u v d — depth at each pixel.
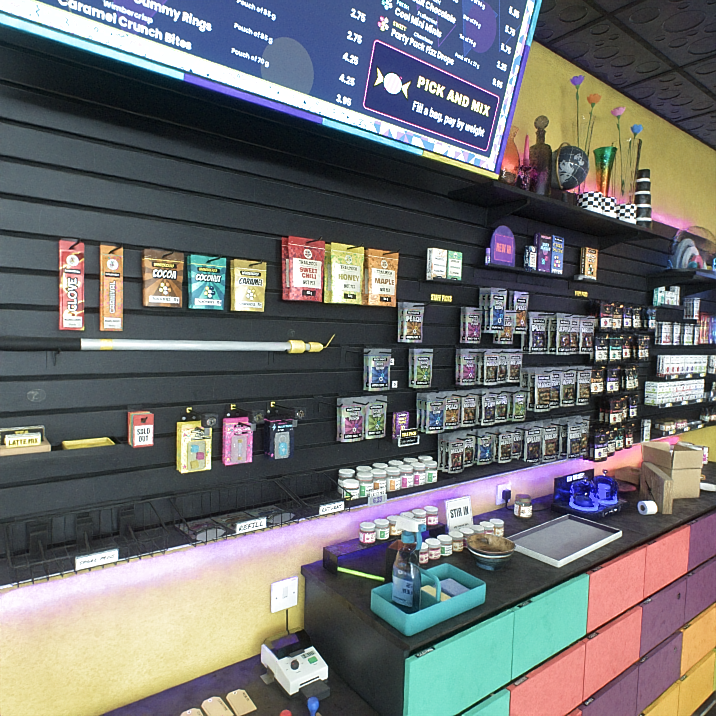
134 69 1.204
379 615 1.314
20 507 1.123
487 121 1.452
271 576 1.533
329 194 1.549
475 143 1.453
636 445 2.884
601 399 2.532
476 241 1.952
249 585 1.491
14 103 1.071
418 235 1.794
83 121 1.149
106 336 1.204
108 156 1.183
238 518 1.326
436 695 1.270
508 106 1.479
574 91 2.308
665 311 2.941
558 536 1.876
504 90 1.451
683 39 2.092
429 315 1.828
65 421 1.165
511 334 2.016
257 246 1.418
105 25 0.888
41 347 1.093
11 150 1.073
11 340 1.059
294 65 1.094
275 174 1.436
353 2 1.124
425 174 1.774
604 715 1.807
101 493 1.219
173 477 1.319
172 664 1.369
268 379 1.464
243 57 1.031
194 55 0.980
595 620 1.725
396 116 1.277
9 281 1.086
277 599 1.537
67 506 1.178
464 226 1.907
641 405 2.837
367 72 1.195
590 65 2.307
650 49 2.156
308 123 1.489
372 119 1.242
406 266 1.749
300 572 1.594
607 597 1.765
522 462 2.076
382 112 1.251
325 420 1.609
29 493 1.132
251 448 1.395
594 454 2.407
